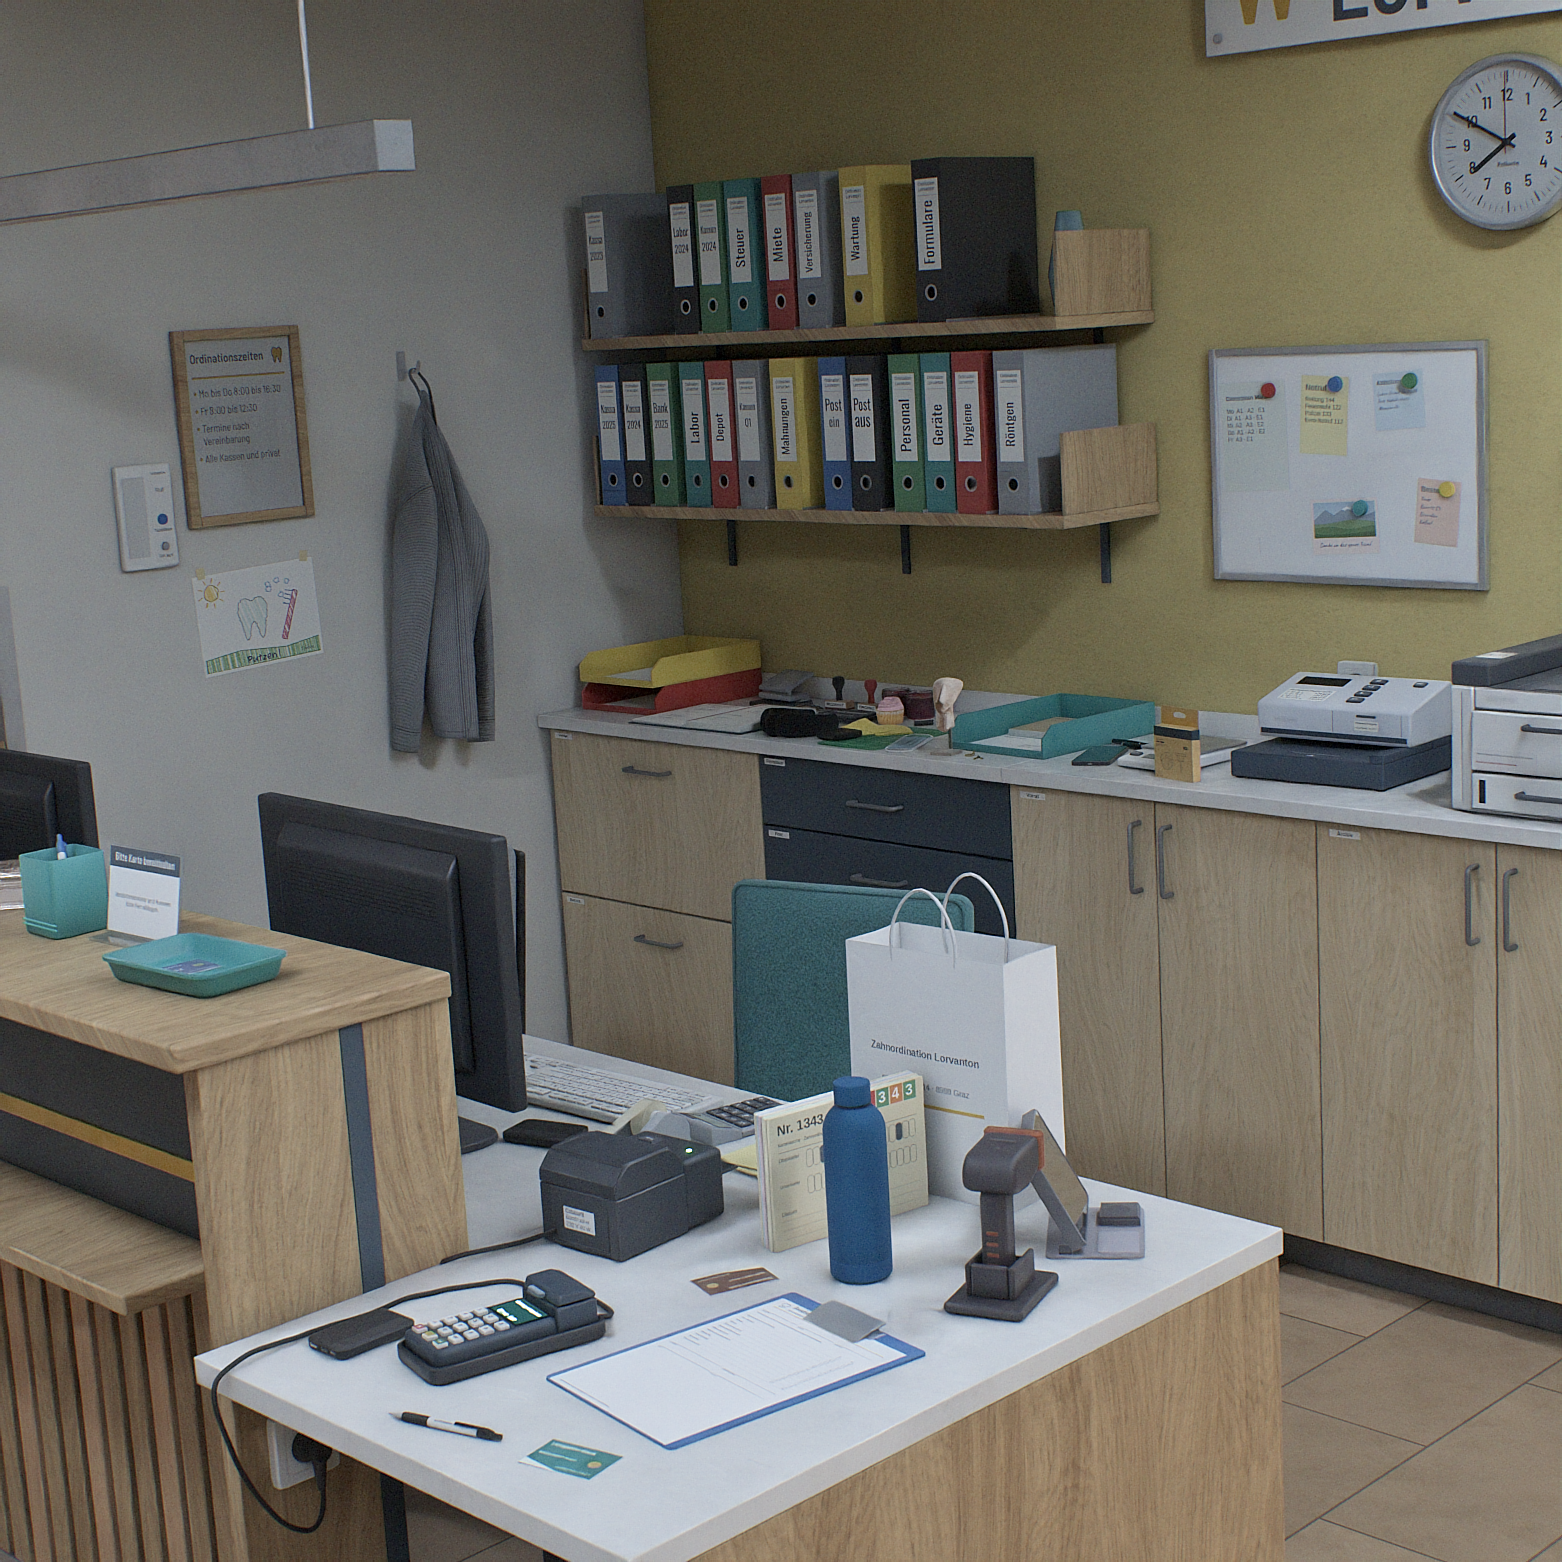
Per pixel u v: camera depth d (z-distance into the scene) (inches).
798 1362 101.50
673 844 222.87
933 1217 117.06
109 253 197.88
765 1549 91.30
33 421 194.67
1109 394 200.75
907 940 123.88
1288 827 176.00
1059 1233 113.77
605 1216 113.60
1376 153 182.48
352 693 217.80
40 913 124.02
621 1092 136.22
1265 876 178.10
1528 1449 154.20
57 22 193.06
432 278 219.73
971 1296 106.14
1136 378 200.98
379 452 217.49
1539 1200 166.83
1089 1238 112.97
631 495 228.21
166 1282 116.20
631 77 233.39
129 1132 124.66
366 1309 109.97
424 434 216.26
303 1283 109.52
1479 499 180.50
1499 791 164.94
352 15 211.56
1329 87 184.28
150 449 201.97
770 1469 92.63
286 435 210.30
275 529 210.85
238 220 205.70
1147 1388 107.03
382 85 214.29
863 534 225.07
